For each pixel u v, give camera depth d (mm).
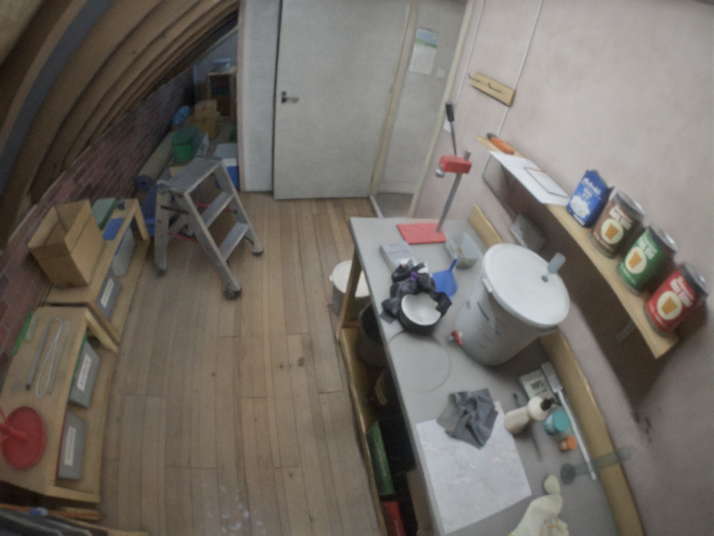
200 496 1062
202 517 988
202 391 1463
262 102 2207
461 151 1389
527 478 579
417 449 644
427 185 1779
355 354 1597
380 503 1043
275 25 1747
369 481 1259
